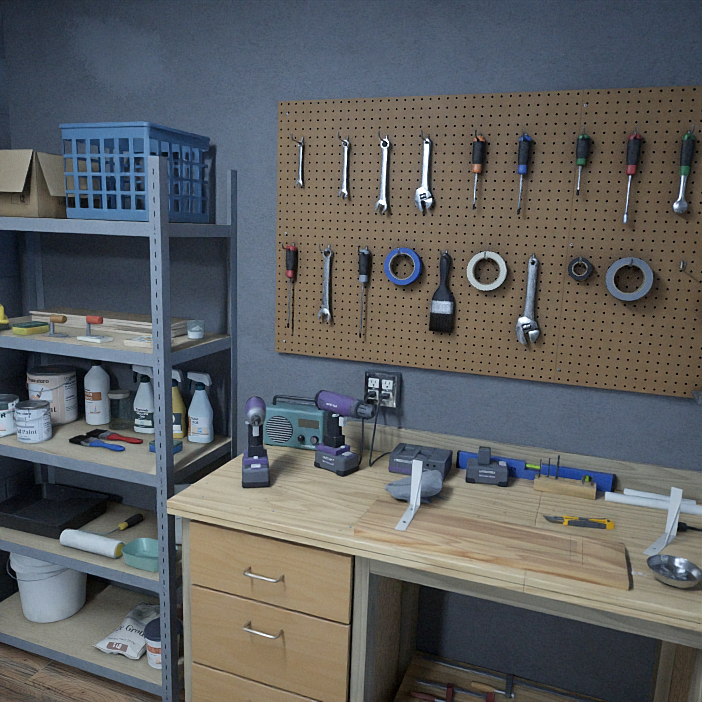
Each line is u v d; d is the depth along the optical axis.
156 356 1.852
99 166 2.063
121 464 2.007
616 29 1.661
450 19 1.800
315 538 1.527
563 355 1.826
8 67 2.375
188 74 2.118
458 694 1.976
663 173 1.658
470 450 1.978
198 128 2.140
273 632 1.646
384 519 1.562
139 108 2.207
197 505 1.645
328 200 1.995
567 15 1.695
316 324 2.084
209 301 2.243
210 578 1.688
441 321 1.906
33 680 2.250
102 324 2.209
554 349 1.832
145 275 2.320
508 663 2.081
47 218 1.913
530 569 1.382
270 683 1.678
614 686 1.969
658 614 1.273
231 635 1.697
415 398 2.035
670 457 1.796
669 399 1.771
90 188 1.898
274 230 2.107
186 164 2.180
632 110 1.658
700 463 1.772
